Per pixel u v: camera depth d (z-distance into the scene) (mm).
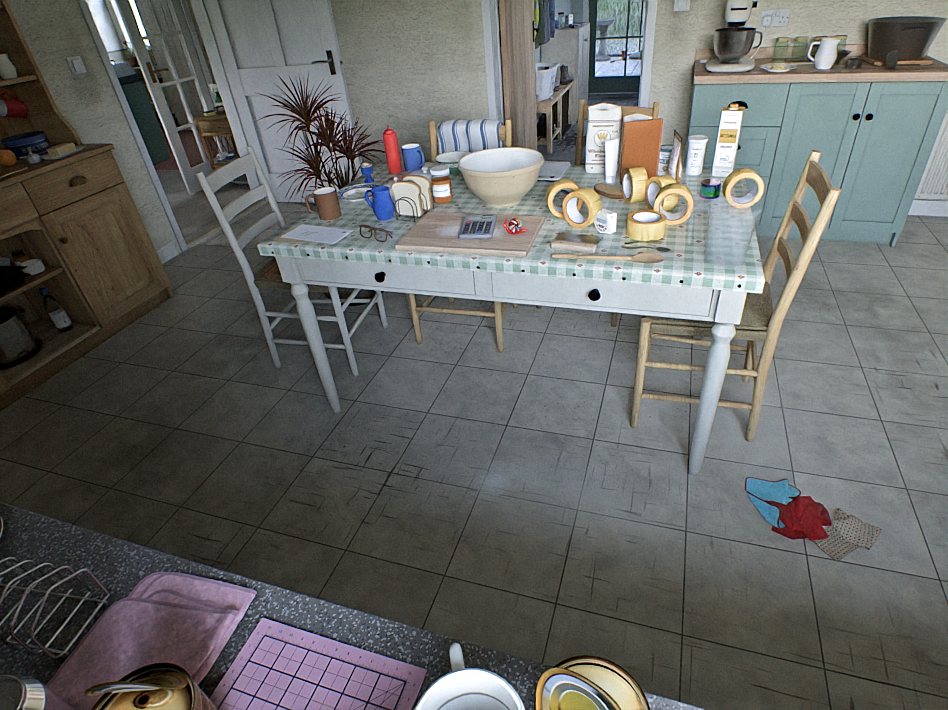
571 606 1477
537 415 2117
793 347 2342
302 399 2315
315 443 2086
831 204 1401
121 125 3253
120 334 2900
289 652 512
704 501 1724
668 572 1536
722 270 1373
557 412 2122
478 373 2367
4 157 2444
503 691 394
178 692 423
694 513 1690
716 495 1739
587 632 1416
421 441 2050
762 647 1348
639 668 1332
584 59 5781
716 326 1487
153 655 513
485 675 395
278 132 4128
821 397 2072
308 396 2329
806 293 2693
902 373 2146
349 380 2399
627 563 1569
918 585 1440
